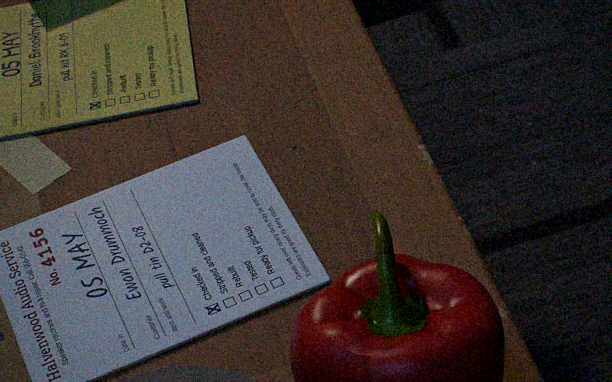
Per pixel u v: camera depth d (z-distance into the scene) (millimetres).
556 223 1785
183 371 608
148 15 805
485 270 656
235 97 754
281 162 718
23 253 696
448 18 2069
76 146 745
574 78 1953
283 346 641
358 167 709
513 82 1963
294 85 754
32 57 793
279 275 666
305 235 683
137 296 668
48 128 754
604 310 1687
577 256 1746
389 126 725
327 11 791
